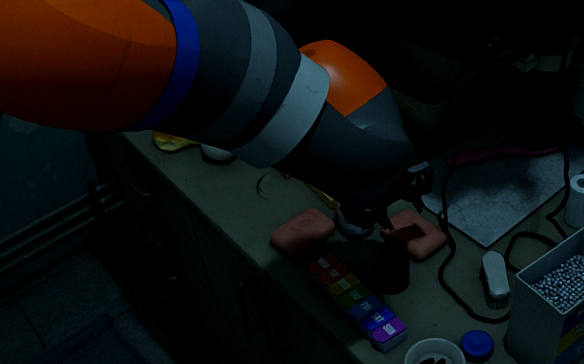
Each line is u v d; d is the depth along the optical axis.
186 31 0.546
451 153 1.282
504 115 1.346
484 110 1.375
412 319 1.035
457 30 1.424
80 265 2.449
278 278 1.124
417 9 1.493
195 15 0.567
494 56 1.039
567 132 1.286
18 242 2.328
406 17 1.535
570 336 0.872
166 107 0.561
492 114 1.363
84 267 2.440
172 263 1.712
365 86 0.765
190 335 1.950
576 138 1.274
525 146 1.247
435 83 1.406
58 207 2.357
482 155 1.245
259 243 1.182
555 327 0.848
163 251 1.729
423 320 1.031
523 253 1.100
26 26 0.441
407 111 1.312
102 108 0.503
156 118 0.567
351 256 1.139
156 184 1.493
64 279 2.407
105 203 2.493
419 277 1.091
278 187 1.277
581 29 1.157
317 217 1.173
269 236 1.191
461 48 1.441
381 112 0.766
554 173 1.214
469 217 1.161
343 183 0.748
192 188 1.301
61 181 2.341
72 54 0.458
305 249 1.140
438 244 1.111
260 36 0.636
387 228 1.141
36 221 2.322
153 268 1.921
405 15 1.534
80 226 2.438
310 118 0.678
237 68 0.612
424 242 1.104
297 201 1.245
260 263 1.152
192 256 1.530
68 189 2.373
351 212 1.002
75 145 2.310
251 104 0.641
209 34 0.577
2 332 2.259
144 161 1.406
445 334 1.008
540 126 1.311
